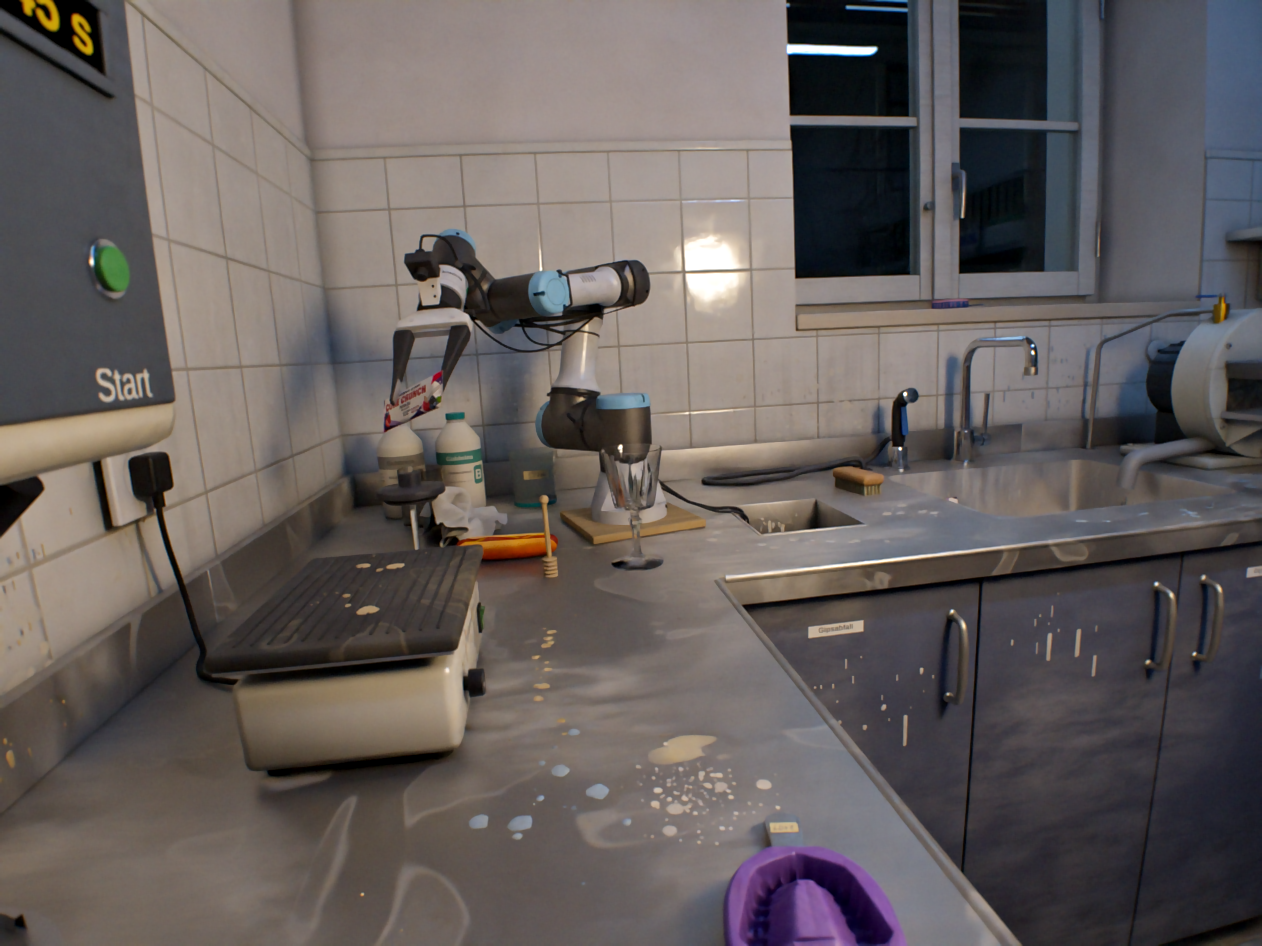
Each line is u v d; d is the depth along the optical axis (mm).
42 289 213
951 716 950
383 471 1234
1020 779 988
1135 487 1313
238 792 451
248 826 415
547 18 1302
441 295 883
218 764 485
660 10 1329
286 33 1188
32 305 208
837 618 897
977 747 966
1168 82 1622
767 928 315
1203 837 1070
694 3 1336
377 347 1353
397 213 1316
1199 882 1088
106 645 560
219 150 881
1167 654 948
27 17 205
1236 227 1587
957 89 1736
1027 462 1451
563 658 638
